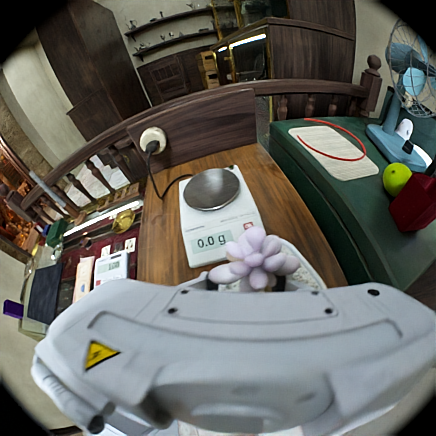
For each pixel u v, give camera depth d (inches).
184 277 10.48
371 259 7.14
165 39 49.36
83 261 12.94
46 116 43.90
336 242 10.82
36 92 30.40
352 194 8.80
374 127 11.28
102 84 32.01
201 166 16.99
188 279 10.35
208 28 45.98
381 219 7.35
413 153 8.27
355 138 12.24
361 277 8.23
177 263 11.15
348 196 8.79
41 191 14.94
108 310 2.43
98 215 18.32
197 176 12.93
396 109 7.77
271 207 12.31
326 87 13.12
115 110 41.54
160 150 14.58
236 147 17.75
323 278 8.63
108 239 23.82
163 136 13.59
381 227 7.09
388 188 7.47
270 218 11.78
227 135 16.24
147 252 12.13
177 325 2.31
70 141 67.27
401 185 6.32
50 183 14.84
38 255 42.45
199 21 43.58
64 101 54.28
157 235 12.88
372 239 7.00
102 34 23.23
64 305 17.09
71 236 22.81
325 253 9.45
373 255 6.94
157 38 47.49
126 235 23.42
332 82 12.81
